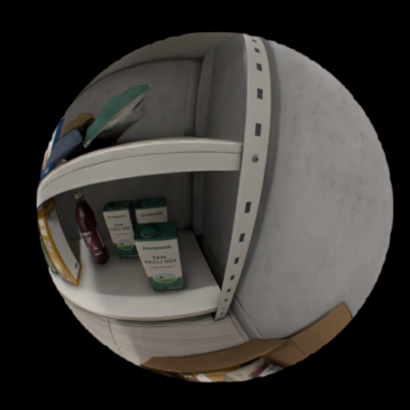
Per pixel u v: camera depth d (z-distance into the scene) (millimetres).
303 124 151
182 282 356
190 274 424
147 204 388
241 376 76
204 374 124
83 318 154
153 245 279
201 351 261
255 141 158
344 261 112
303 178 176
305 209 180
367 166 73
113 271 370
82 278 282
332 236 136
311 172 161
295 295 190
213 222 536
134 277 375
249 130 149
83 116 145
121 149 116
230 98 310
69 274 212
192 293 362
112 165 119
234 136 330
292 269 205
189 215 614
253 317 317
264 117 147
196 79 366
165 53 204
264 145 164
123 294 306
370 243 73
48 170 145
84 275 299
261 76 116
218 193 464
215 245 544
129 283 349
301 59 62
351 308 60
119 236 395
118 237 395
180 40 110
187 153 144
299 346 107
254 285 315
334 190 130
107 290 295
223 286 272
